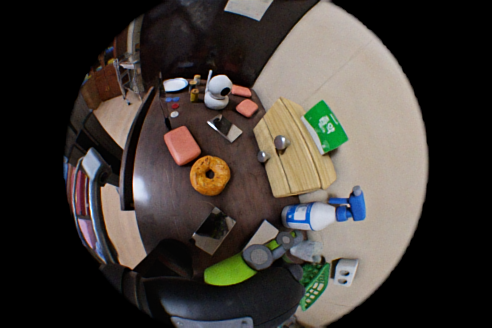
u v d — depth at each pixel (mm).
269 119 248
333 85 163
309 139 179
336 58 111
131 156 173
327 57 132
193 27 112
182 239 144
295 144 190
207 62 297
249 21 135
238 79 434
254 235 195
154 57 154
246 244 180
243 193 239
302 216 191
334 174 188
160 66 211
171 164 191
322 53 137
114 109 569
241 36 206
